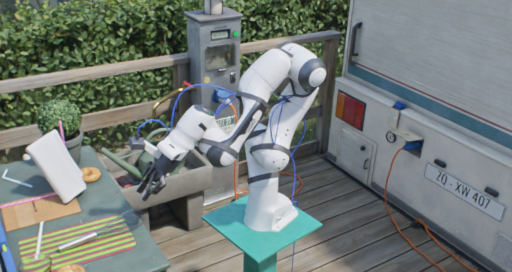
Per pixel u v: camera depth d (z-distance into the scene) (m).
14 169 1.955
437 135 2.699
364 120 3.166
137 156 2.806
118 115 2.674
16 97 4.152
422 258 2.685
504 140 2.443
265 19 4.763
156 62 2.630
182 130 1.533
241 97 1.602
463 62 2.537
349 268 2.598
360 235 2.840
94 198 1.802
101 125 2.645
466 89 2.559
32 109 3.958
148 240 1.608
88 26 4.085
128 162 2.791
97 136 4.577
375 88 3.115
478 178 2.540
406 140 2.708
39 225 1.656
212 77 2.701
